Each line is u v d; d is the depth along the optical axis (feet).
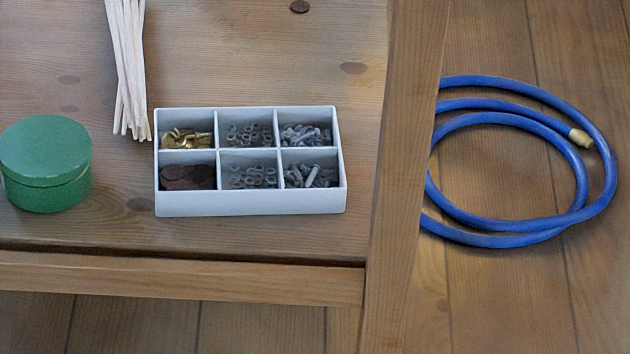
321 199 4.513
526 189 5.903
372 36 5.243
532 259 5.613
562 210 5.823
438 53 3.753
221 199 4.478
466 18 6.739
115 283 4.400
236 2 5.353
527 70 6.476
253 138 4.734
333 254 4.435
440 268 5.553
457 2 6.828
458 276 5.527
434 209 5.790
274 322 5.311
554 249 5.659
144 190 4.596
